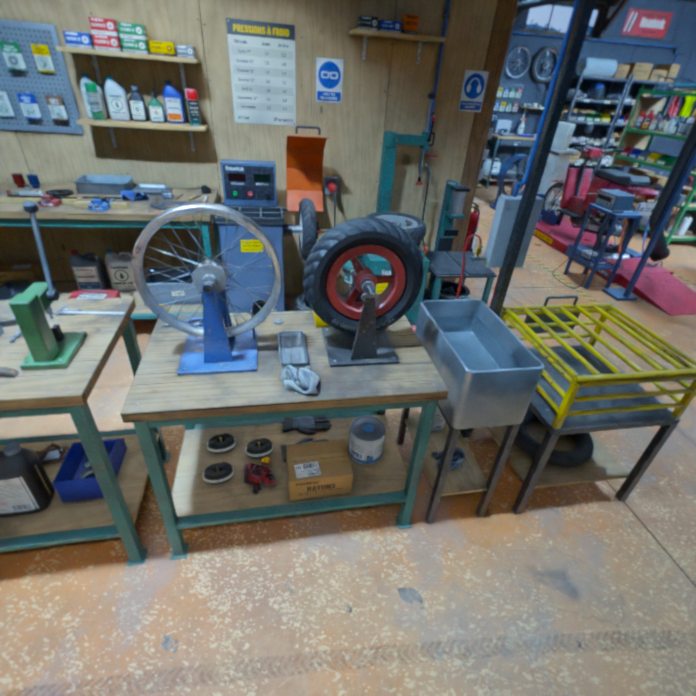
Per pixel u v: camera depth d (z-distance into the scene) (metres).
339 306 1.457
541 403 1.795
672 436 2.493
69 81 2.599
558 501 2.044
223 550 1.727
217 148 2.953
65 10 2.433
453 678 1.414
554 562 1.781
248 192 2.861
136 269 1.280
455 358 1.490
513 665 1.458
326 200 3.289
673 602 1.679
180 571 1.646
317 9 2.630
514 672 1.441
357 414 2.175
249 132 2.934
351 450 1.904
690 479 2.222
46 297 1.233
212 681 1.364
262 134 2.955
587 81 7.840
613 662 1.488
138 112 2.679
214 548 1.732
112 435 1.946
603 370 2.041
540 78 7.595
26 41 2.464
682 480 2.213
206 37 2.609
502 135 7.571
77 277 3.005
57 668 1.370
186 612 1.527
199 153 2.951
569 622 1.587
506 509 1.985
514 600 1.639
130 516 1.565
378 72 2.875
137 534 1.761
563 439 2.179
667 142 8.794
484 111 3.137
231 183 2.820
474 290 4.055
